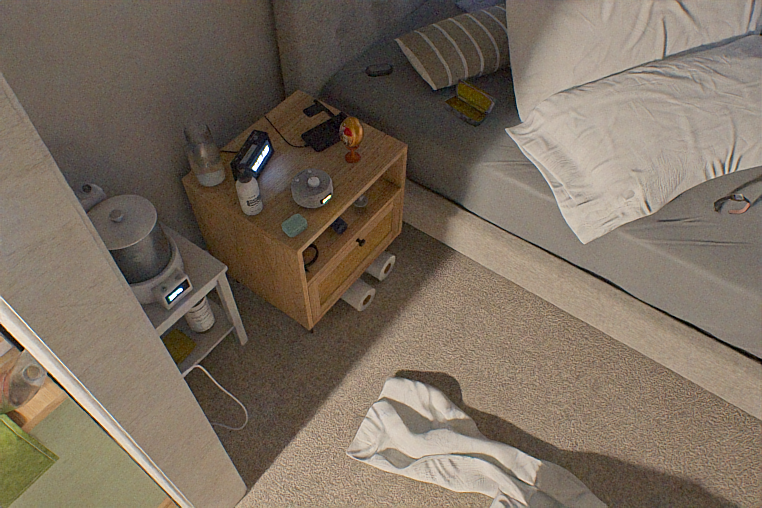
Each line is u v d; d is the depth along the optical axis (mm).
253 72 1939
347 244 1740
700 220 1645
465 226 1911
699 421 1778
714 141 1627
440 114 1922
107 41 1460
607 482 1672
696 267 1569
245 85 1938
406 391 1785
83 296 778
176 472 1248
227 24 1748
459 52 1940
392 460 1704
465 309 2012
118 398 952
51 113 1434
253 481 1677
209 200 1635
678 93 1680
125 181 1725
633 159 1609
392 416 1730
